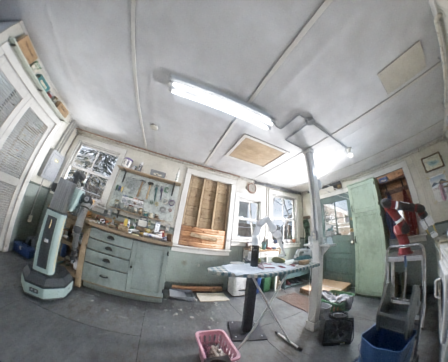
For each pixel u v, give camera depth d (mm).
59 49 707
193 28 784
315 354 530
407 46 461
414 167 1348
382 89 863
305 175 2793
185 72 1128
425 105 748
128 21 681
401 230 868
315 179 1713
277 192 3466
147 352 507
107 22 647
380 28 477
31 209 1045
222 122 1697
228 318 1219
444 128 743
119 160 2241
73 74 1010
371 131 1362
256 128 1723
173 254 2059
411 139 1232
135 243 1460
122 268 1260
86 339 367
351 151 1818
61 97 1289
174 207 2371
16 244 648
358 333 593
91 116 1705
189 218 2479
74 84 1136
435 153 1012
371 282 1236
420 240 968
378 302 943
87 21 588
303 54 855
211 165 2845
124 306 979
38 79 769
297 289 2081
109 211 1852
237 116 1473
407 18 315
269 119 1496
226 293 1959
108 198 1945
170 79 1151
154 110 1588
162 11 657
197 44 896
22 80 592
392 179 1597
